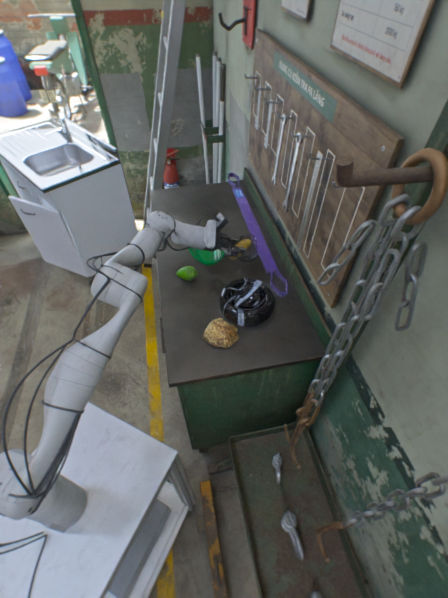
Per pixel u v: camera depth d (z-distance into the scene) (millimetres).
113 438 939
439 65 529
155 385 1906
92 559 764
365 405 915
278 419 1478
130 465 892
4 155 2034
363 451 969
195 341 1091
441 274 583
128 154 2564
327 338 1028
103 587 732
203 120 2350
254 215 1566
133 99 2293
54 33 4443
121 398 1857
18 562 764
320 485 1153
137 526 803
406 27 564
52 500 676
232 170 2156
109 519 813
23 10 4742
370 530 1007
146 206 2606
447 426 627
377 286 437
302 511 1104
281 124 1134
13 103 4547
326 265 956
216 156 2464
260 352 1059
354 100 756
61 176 1865
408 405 730
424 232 607
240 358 1046
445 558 697
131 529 799
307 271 1172
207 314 1167
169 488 1427
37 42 5015
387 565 941
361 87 725
